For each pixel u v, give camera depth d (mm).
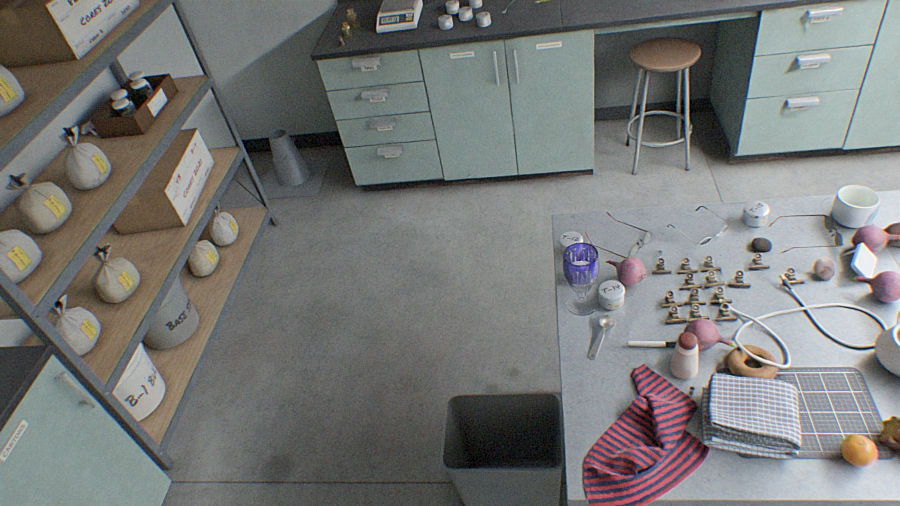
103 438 1978
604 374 1466
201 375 2798
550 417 2085
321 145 4079
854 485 1196
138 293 2472
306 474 2357
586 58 2878
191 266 3058
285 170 3722
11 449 1644
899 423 1214
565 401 1429
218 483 2386
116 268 2400
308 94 3832
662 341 1495
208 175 3040
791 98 2931
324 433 2478
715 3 2706
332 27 3173
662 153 3467
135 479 2113
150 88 2785
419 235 3274
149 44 3240
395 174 3416
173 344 2774
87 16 2271
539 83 2981
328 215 3523
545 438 2164
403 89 3060
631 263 1615
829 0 2603
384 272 3108
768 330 1475
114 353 2248
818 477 1218
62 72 2150
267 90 3836
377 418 2491
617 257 1737
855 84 2859
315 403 2591
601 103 3701
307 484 2326
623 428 1355
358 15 3237
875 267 1572
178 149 2863
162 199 2653
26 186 2083
